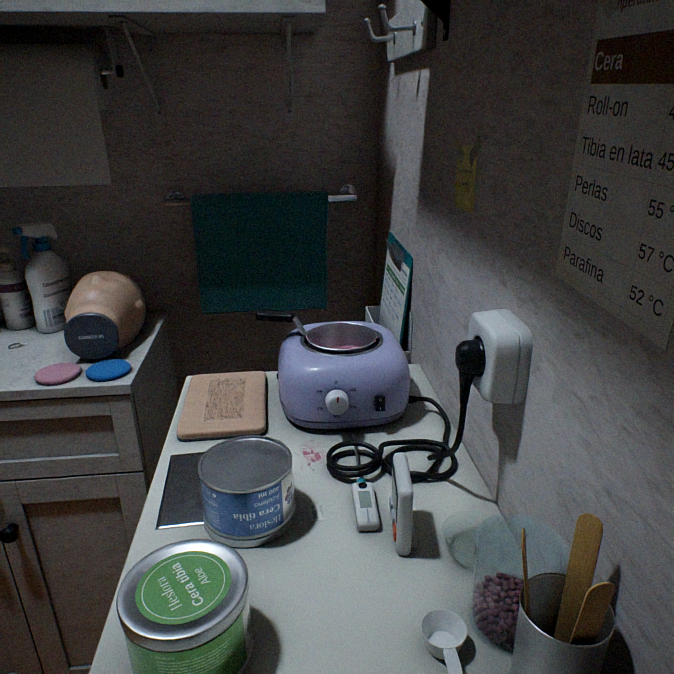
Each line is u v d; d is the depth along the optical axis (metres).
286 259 1.273
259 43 1.183
